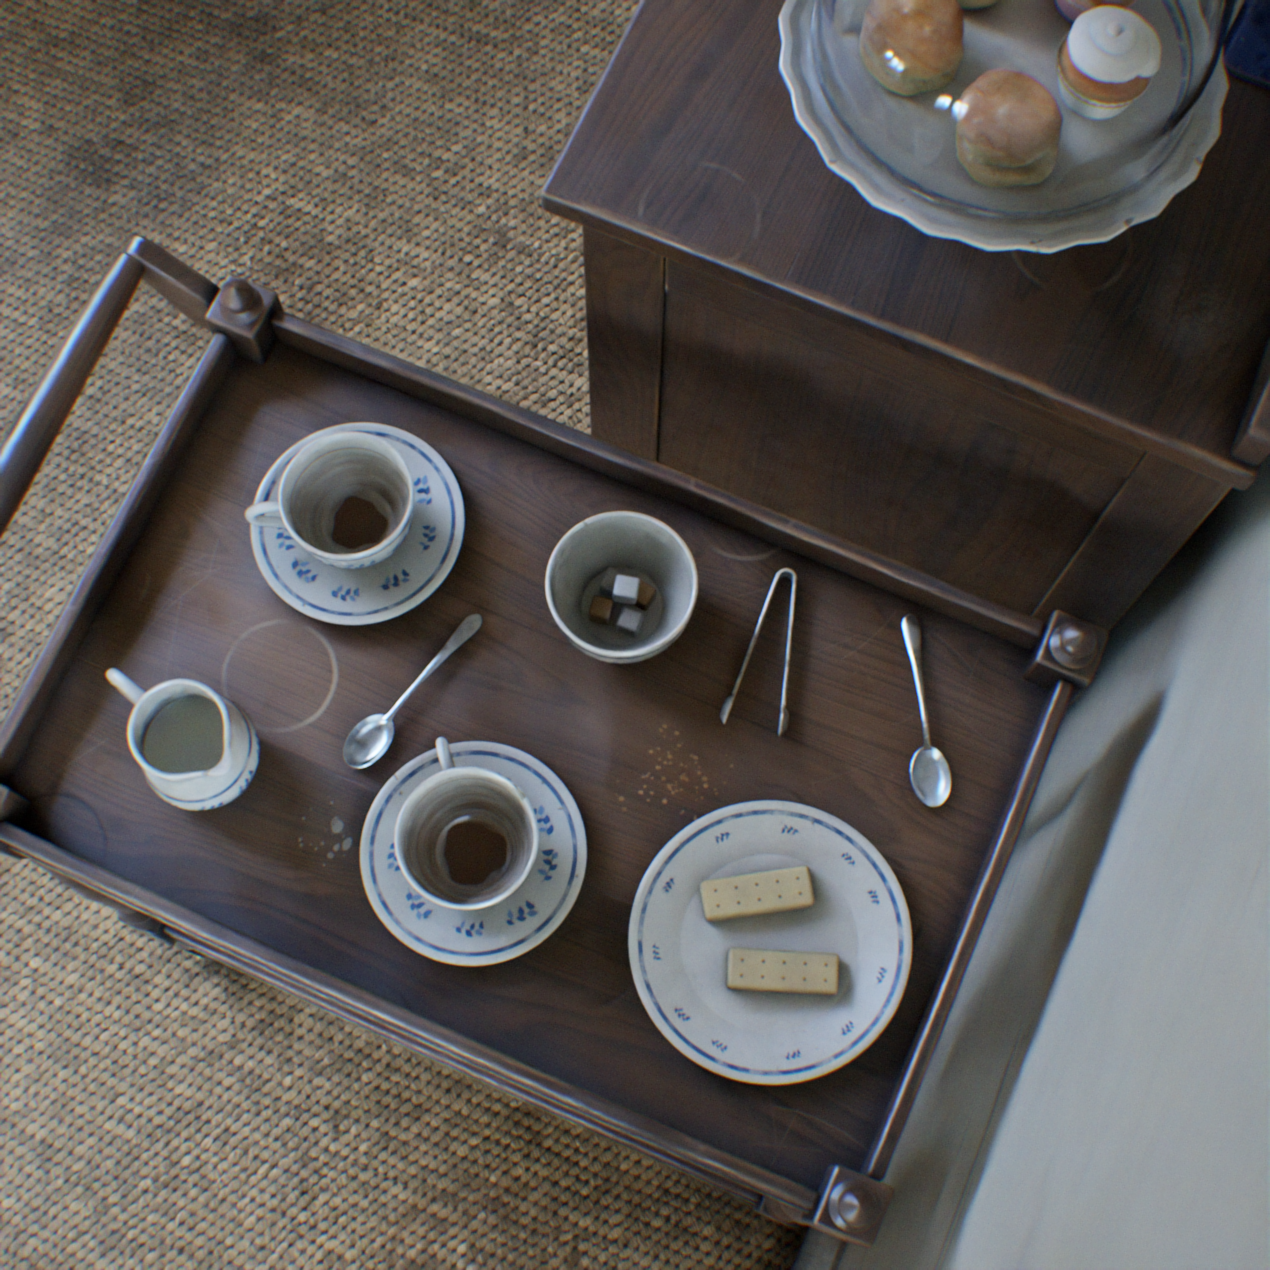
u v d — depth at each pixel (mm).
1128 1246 757
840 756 1223
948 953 1175
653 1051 1167
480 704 1234
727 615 1252
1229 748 968
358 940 1188
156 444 1251
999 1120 1172
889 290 1124
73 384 1224
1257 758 898
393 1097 1838
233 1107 1835
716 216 1139
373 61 2192
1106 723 1430
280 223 2127
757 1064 1152
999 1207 1053
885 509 1427
